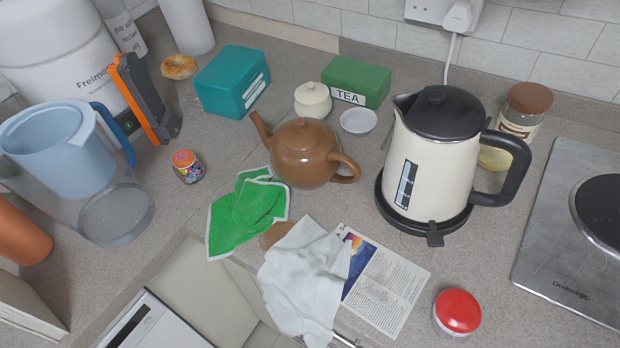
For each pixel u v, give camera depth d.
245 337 1.276
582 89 0.732
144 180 0.786
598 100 0.730
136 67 0.723
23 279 0.664
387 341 0.544
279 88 0.943
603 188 0.655
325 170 0.662
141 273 0.658
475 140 0.511
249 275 0.890
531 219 0.638
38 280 0.660
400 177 0.585
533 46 0.724
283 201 0.701
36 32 0.625
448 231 0.631
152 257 0.667
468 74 0.832
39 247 0.668
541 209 0.649
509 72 0.785
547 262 0.589
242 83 0.839
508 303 0.562
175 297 0.840
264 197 0.686
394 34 0.869
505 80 0.796
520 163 0.508
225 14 1.152
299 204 0.711
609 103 0.722
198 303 0.933
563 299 0.552
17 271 0.675
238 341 1.237
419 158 0.533
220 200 0.717
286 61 1.016
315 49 1.040
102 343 0.665
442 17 0.743
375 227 0.664
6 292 0.527
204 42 1.055
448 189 0.564
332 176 0.693
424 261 0.616
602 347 0.516
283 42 1.077
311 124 0.662
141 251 0.677
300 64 1.001
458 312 0.501
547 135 0.764
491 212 0.663
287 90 0.935
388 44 0.897
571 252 0.596
